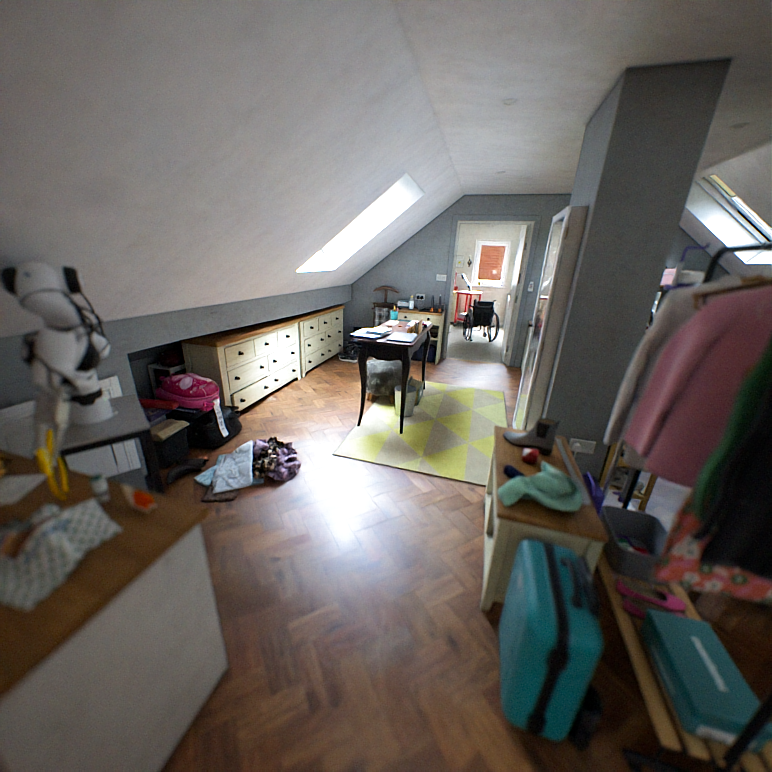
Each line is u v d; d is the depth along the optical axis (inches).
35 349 38.94
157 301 83.81
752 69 59.63
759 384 29.90
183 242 68.40
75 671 28.99
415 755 42.22
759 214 113.98
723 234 142.53
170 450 96.10
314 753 42.03
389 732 44.17
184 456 101.16
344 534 75.39
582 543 50.45
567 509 50.96
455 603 61.18
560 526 50.04
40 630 27.20
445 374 184.58
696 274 58.44
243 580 63.86
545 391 87.67
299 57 46.40
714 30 50.40
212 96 43.85
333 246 154.91
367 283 212.26
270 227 84.63
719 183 134.51
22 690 25.41
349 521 79.16
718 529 32.96
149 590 35.16
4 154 35.61
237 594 61.20
